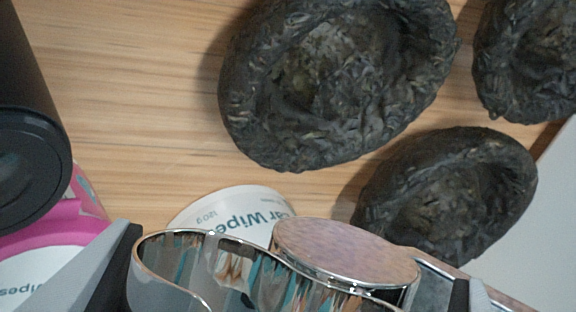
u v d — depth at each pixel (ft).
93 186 1.589
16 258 1.331
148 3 1.385
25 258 1.338
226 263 0.473
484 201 1.924
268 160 1.500
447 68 1.522
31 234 1.312
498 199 1.910
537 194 1.978
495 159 1.744
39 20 1.330
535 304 1.975
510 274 2.028
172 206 1.701
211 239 0.470
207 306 0.404
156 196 1.667
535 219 1.981
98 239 0.460
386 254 0.492
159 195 1.668
